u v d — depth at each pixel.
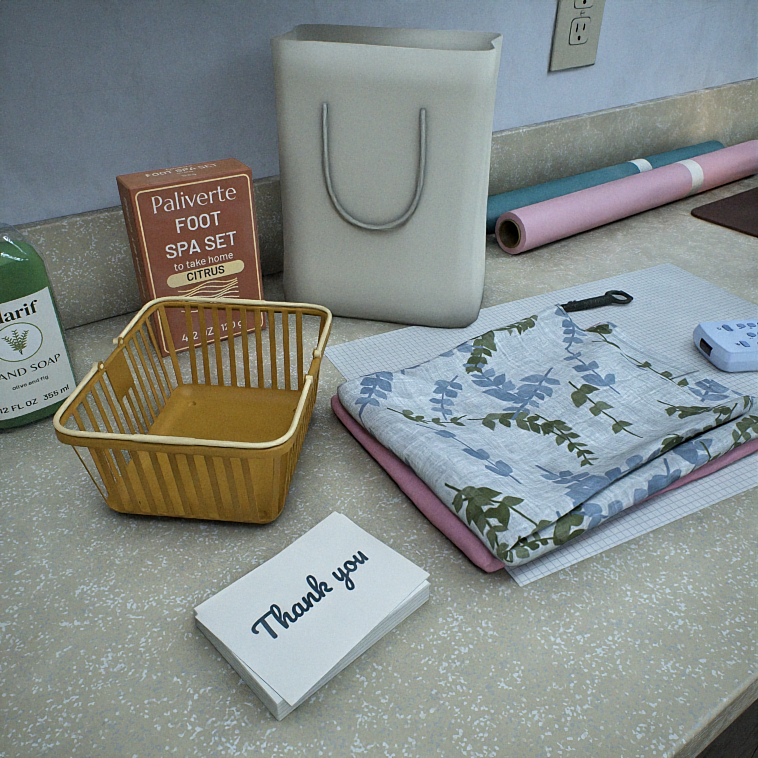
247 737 0.333
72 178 0.613
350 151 0.585
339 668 0.359
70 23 0.560
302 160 0.600
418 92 0.549
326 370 0.598
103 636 0.379
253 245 0.608
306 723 0.339
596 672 0.362
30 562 0.421
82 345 0.630
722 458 0.484
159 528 0.444
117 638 0.378
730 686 0.357
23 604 0.396
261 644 0.357
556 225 0.802
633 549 0.432
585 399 0.528
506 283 0.741
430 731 0.336
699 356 0.620
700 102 1.062
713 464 0.481
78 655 0.369
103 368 0.453
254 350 0.625
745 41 1.088
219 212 0.577
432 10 0.744
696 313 0.687
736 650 0.374
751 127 1.176
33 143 0.583
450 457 0.436
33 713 0.343
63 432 0.393
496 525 0.394
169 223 0.559
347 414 0.521
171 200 0.551
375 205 0.606
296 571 0.397
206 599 0.399
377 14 0.709
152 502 0.431
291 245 0.649
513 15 0.808
